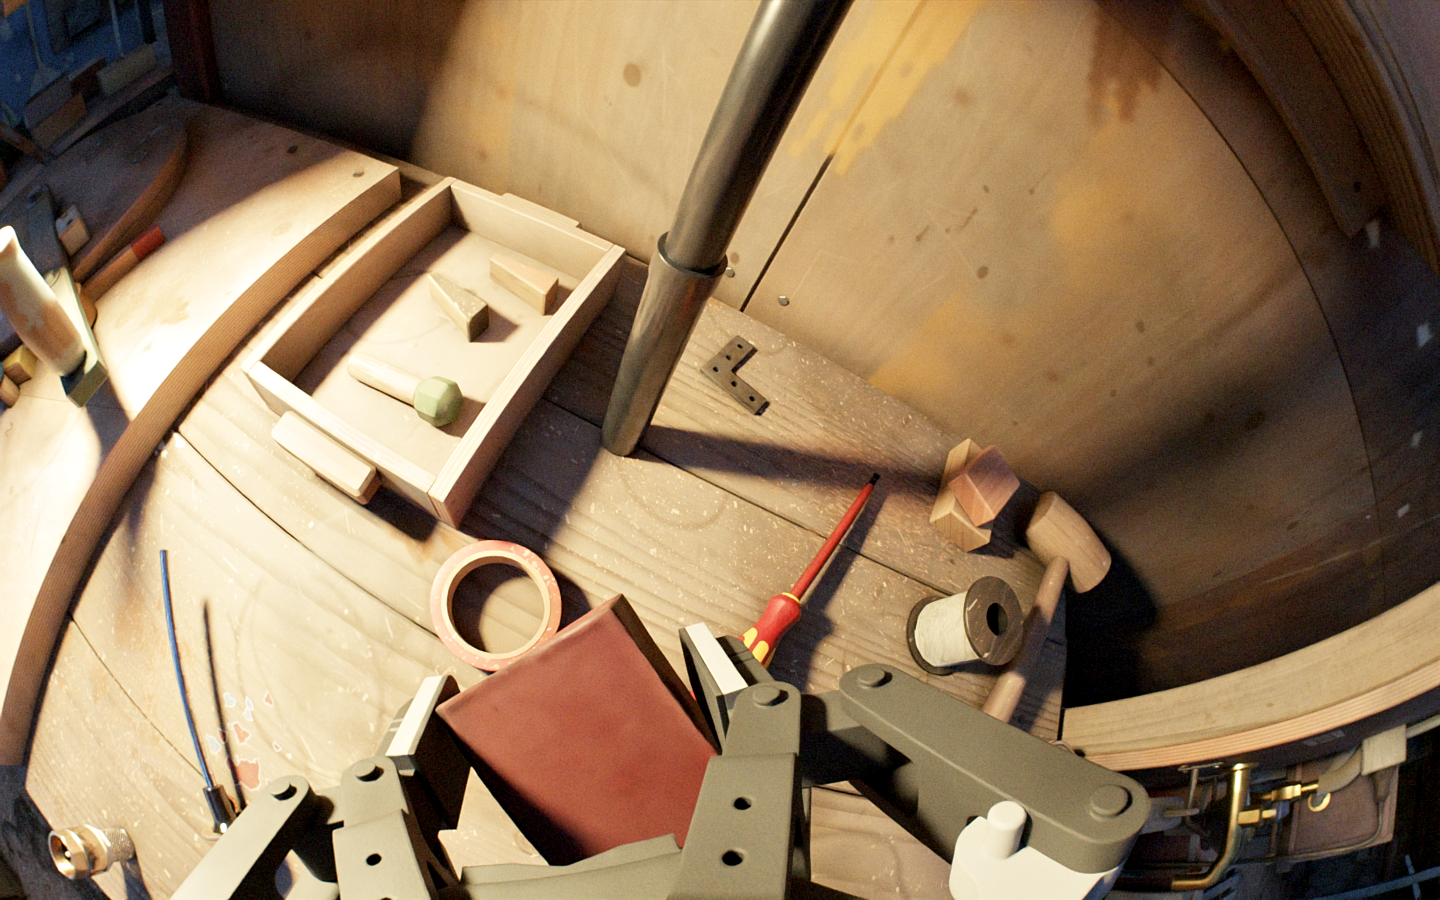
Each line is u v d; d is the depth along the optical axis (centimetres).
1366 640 9.9
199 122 31.3
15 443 10.6
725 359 42.7
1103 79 20.2
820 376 46.3
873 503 40.9
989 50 22.8
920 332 43.8
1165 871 36.9
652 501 34.5
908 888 24.5
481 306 33.4
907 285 40.6
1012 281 35.9
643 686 9.4
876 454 43.9
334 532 25.5
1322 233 15.8
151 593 17.2
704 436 38.6
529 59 33.3
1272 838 24.6
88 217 17.4
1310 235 16.8
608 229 46.7
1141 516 49.7
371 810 5.0
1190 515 45.5
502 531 29.8
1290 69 9.3
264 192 30.6
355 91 38.5
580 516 32.2
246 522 22.9
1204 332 29.3
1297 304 21.3
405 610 25.2
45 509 11.6
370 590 24.9
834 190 36.2
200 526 21.1
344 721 20.3
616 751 8.8
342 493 26.8
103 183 19.2
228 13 27.6
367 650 23.0
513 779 8.3
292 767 17.3
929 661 34.4
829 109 30.8
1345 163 9.9
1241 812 18.1
